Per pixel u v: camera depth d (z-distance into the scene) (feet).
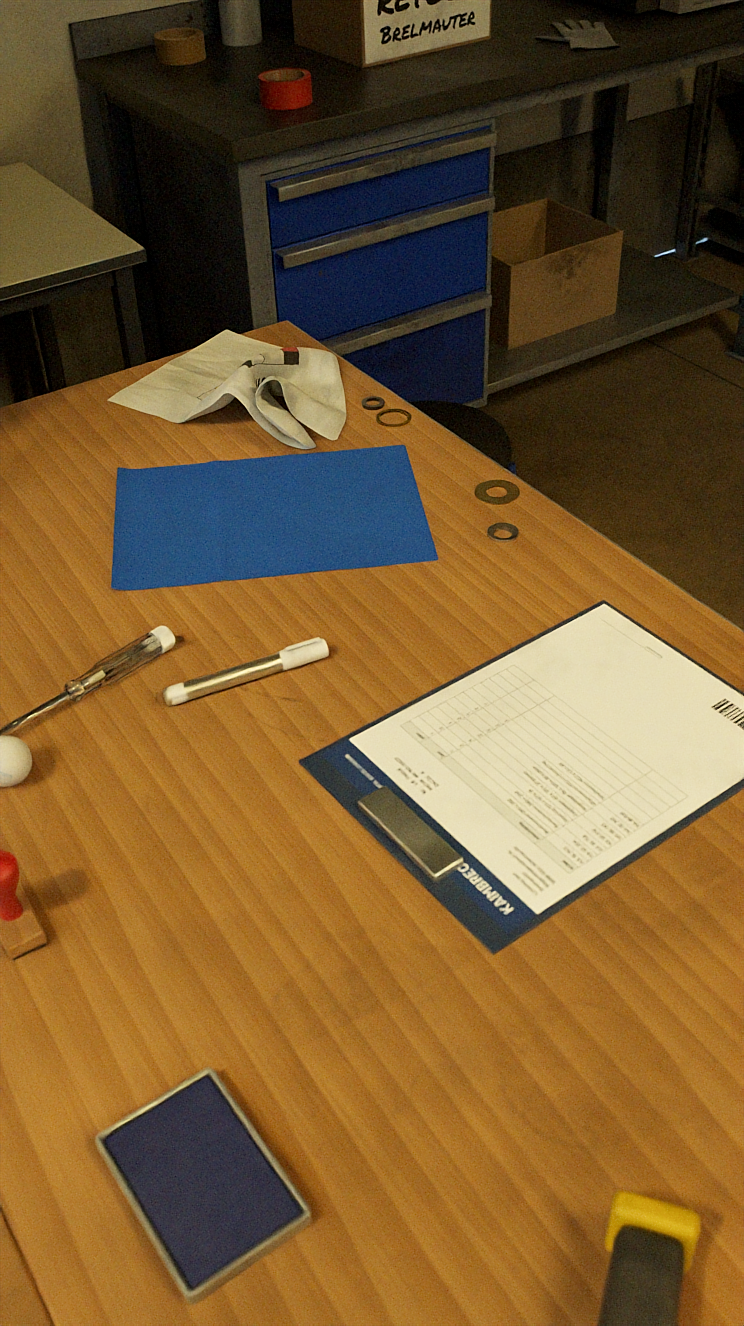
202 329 9.355
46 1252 2.194
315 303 8.437
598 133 11.875
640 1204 2.090
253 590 3.666
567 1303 2.101
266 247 8.001
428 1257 2.167
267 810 2.989
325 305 8.491
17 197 8.216
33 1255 2.191
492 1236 2.191
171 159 8.686
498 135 11.234
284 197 7.764
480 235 8.919
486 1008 2.548
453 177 8.524
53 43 8.717
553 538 3.822
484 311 9.343
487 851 2.854
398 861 2.854
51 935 2.724
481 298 9.105
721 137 12.806
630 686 3.273
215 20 9.178
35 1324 2.102
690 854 2.843
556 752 3.093
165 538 3.878
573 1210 2.222
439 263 8.846
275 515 3.960
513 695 3.260
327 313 8.535
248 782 3.063
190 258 9.049
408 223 8.388
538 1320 2.081
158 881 2.831
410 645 3.448
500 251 11.038
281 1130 2.357
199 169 8.377
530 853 2.846
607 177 11.926
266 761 3.117
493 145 8.440
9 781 3.017
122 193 9.299
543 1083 2.415
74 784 3.076
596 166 12.077
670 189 12.791
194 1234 2.175
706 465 9.983
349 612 3.571
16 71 8.678
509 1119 2.359
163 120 7.985
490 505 3.973
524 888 2.769
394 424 4.366
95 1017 2.560
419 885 2.799
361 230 8.279
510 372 10.075
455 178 8.538
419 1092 2.408
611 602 3.568
